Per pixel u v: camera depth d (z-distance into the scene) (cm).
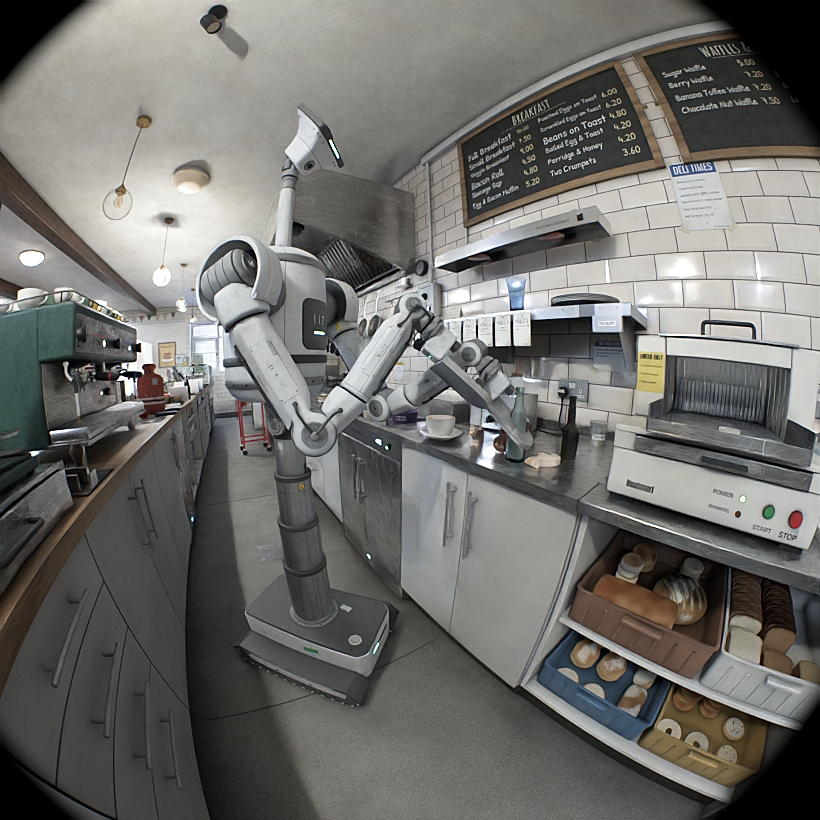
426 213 178.4
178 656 65.0
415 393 89.0
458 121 123.7
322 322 79.6
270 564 159.1
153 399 150.3
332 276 285.0
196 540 171.4
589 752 41.3
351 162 171.7
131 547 61.5
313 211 151.9
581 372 107.9
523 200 112.8
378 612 100.5
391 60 77.5
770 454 21.0
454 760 51.6
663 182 57.6
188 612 107.0
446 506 90.2
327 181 151.7
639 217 71.4
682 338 46.8
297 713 68.7
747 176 27.5
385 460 129.8
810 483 14.0
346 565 164.6
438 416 111.1
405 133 139.2
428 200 170.2
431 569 106.5
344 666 81.7
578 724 47.2
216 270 50.4
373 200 170.7
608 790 24.3
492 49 63.8
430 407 145.9
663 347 51.4
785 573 14.0
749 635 22.1
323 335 81.1
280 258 66.1
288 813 29.8
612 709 42.5
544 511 63.8
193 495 204.1
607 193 79.1
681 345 47.3
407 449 113.8
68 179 80.8
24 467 24.3
